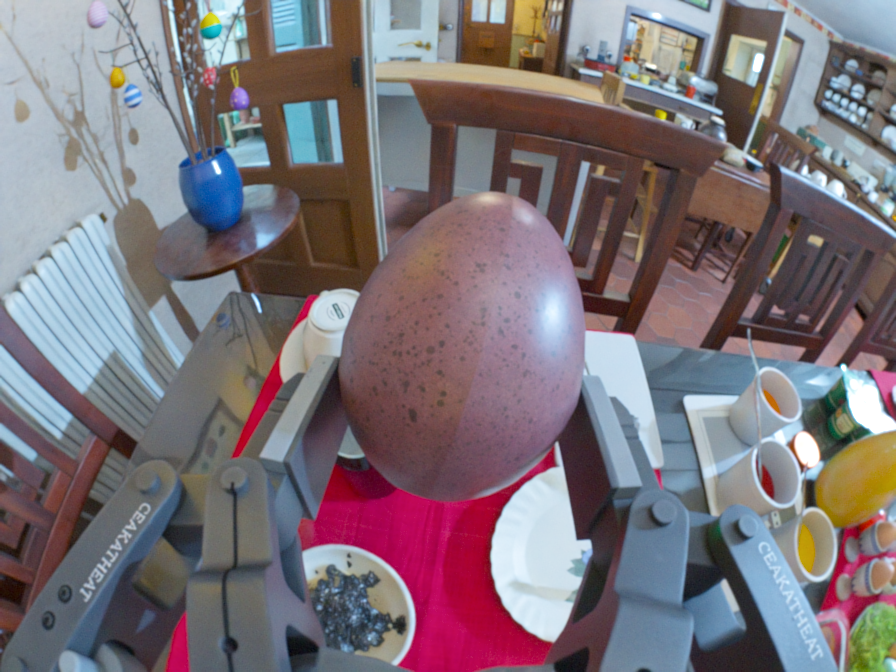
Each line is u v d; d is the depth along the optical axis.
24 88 0.309
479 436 0.062
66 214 0.584
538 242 0.072
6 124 0.301
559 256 0.074
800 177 0.379
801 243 0.453
